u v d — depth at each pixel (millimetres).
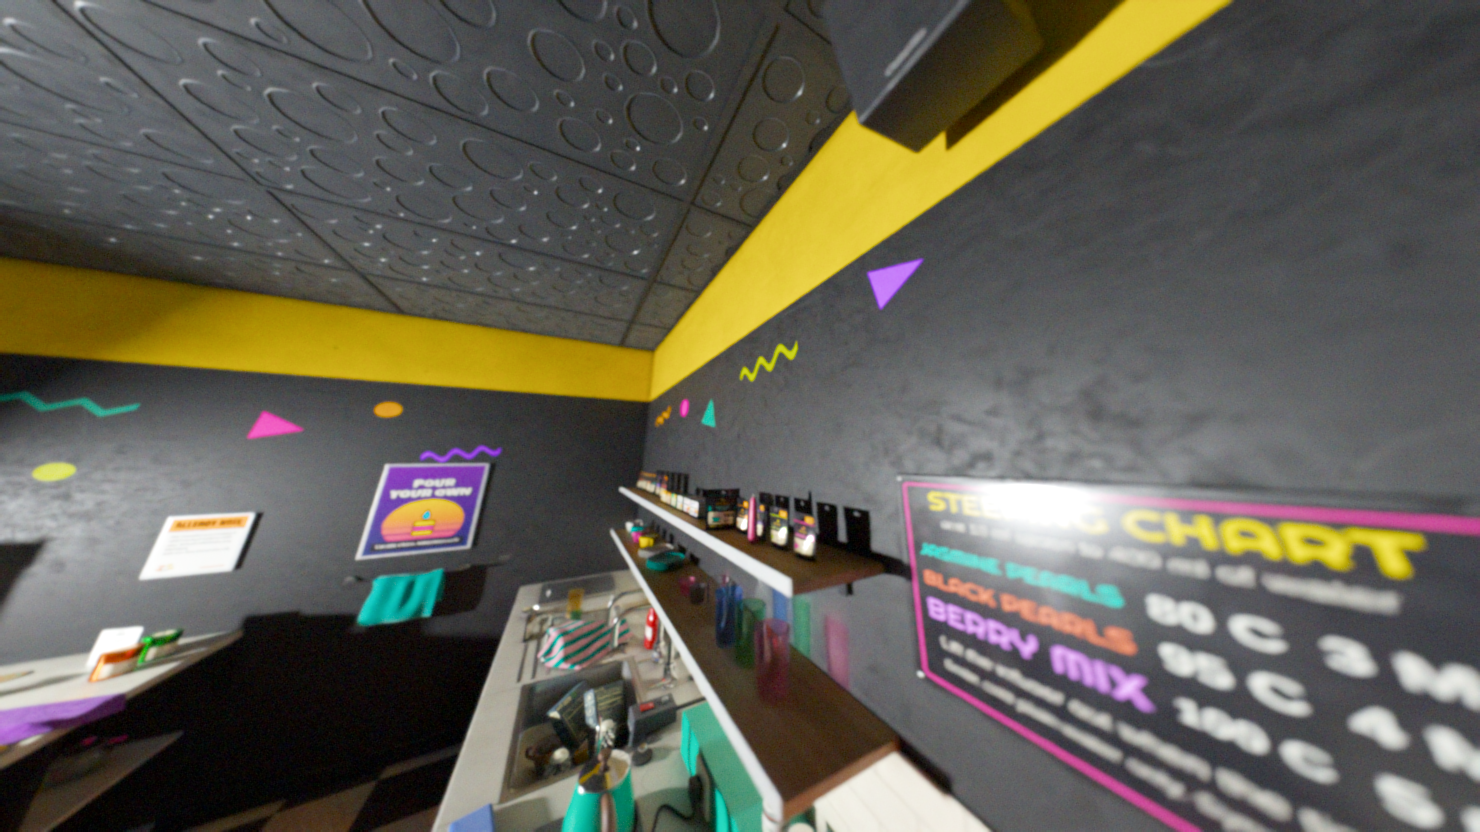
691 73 786
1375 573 230
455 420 2084
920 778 473
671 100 843
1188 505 303
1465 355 222
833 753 484
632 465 2517
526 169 1043
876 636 577
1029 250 458
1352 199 264
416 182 1094
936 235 591
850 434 701
